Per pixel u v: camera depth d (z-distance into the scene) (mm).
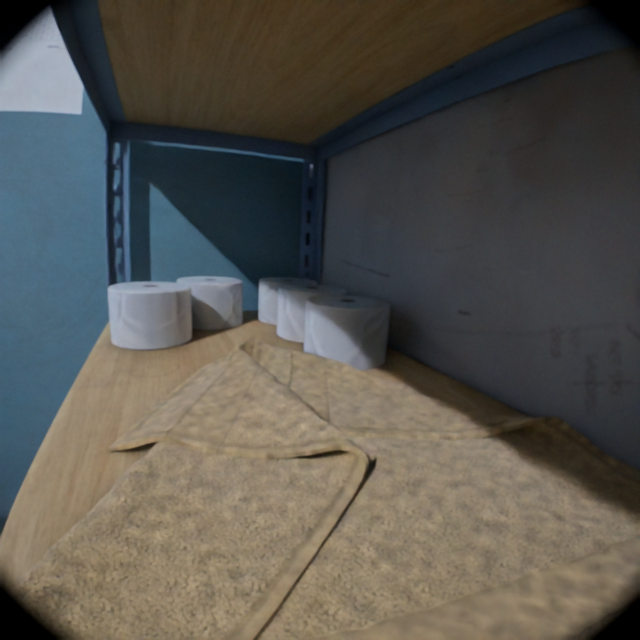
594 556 164
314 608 139
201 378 381
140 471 205
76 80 609
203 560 156
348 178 684
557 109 308
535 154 335
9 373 671
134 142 678
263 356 427
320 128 648
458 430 294
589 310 297
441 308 469
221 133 693
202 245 774
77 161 645
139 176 696
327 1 280
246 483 214
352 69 409
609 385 282
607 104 266
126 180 648
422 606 141
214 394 312
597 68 267
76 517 181
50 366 701
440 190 461
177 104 540
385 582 154
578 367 308
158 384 371
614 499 209
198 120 621
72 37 296
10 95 566
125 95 496
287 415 279
